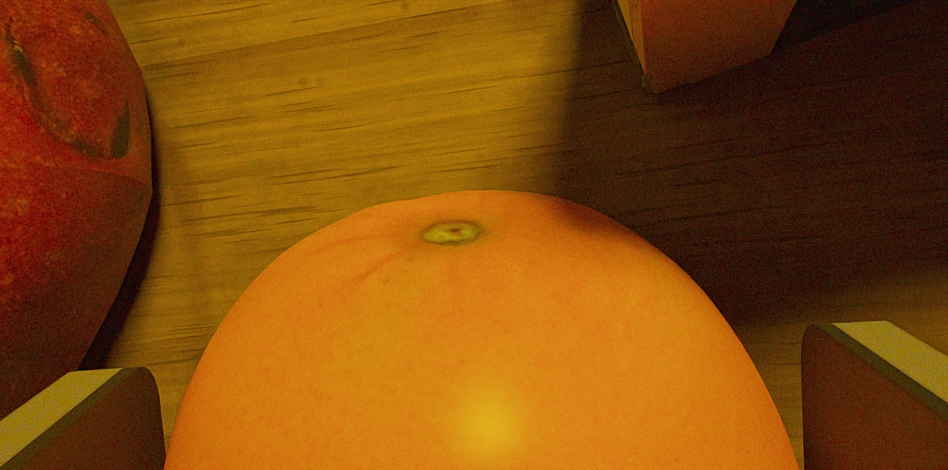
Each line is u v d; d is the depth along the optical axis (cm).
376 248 8.4
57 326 12.8
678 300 8.4
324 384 7.4
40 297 12.0
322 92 14.2
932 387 7.3
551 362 7.3
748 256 12.9
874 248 12.6
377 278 8.0
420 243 8.6
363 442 7.1
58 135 11.8
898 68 12.7
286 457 7.3
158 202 14.6
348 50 14.1
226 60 14.5
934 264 12.4
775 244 12.8
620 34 13.4
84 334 13.6
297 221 14.1
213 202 14.4
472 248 8.4
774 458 8.3
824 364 9.0
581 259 8.2
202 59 14.6
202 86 14.5
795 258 12.8
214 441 7.8
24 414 8.1
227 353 8.3
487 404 7.0
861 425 8.2
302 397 7.4
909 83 12.6
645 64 11.0
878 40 12.7
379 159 13.9
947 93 12.5
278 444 7.4
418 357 7.3
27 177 11.4
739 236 12.9
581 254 8.3
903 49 12.7
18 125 11.3
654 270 8.6
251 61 14.4
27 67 11.6
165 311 14.5
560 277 7.9
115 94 12.9
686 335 8.1
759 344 12.8
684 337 8.0
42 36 12.0
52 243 11.8
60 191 11.8
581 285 7.9
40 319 12.2
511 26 13.7
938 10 12.6
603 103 13.4
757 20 10.7
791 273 12.8
